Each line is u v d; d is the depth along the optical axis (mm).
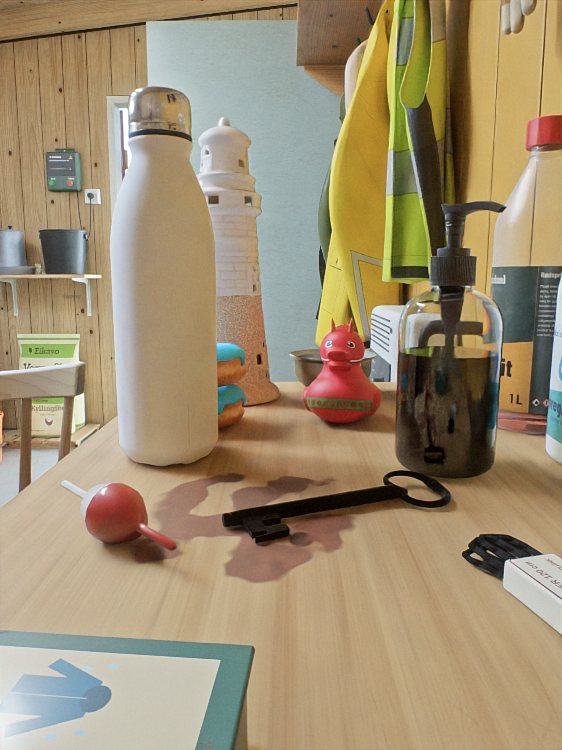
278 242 2383
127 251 371
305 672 191
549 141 463
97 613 224
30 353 3528
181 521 310
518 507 330
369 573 256
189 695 139
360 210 1274
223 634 211
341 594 238
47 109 3442
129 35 3366
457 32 945
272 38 2253
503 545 258
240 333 594
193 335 385
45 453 3261
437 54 885
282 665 194
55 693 140
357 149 1246
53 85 3419
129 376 386
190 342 384
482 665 194
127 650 157
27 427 896
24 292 3628
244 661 153
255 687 183
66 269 3343
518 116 691
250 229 595
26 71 3408
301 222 2368
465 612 225
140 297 373
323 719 170
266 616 223
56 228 3559
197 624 217
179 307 376
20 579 249
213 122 2309
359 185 1262
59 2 3264
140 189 368
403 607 229
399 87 967
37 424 3370
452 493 352
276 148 2321
